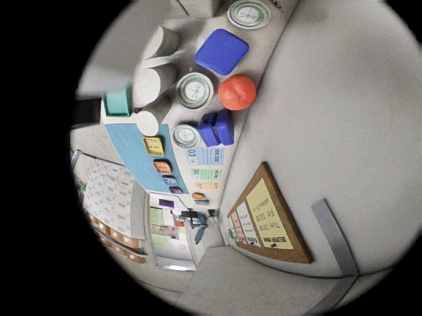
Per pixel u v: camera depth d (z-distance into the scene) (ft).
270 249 0.509
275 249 0.464
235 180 1.353
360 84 0.214
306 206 0.406
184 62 0.517
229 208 1.728
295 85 0.515
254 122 0.931
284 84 0.595
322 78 0.363
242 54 0.465
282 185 0.574
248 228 0.858
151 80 0.290
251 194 0.824
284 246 0.404
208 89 0.722
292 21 0.440
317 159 0.398
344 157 0.292
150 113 0.397
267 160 0.727
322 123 0.384
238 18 0.385
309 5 0.233
